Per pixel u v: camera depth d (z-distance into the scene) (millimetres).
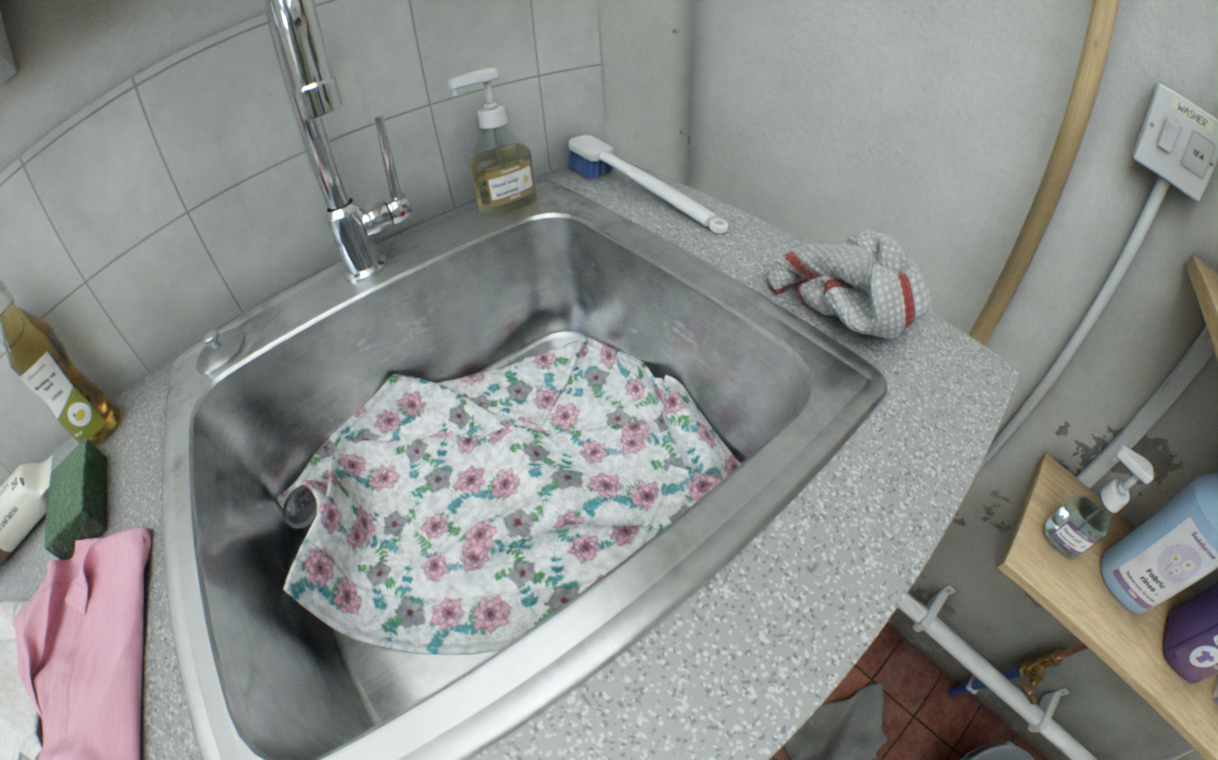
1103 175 283
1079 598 319
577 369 571
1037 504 413
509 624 358
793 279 387
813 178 609
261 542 326
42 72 130
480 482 449
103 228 257
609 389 546
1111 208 290
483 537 388
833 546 235
